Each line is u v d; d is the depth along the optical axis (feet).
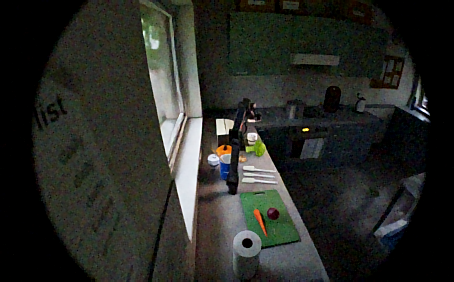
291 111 7.300
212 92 8.199
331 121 7.335
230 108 8.676
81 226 0.491
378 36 6.536
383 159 9.704
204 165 4.754
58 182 0.422
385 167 9.031
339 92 7.589
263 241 2.855
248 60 6.679
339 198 7.318
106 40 0.694
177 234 1.688
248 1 5.737
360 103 8.042
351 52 6.833
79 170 0.519
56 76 0.421
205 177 4.333
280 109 8.573
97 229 0.571
